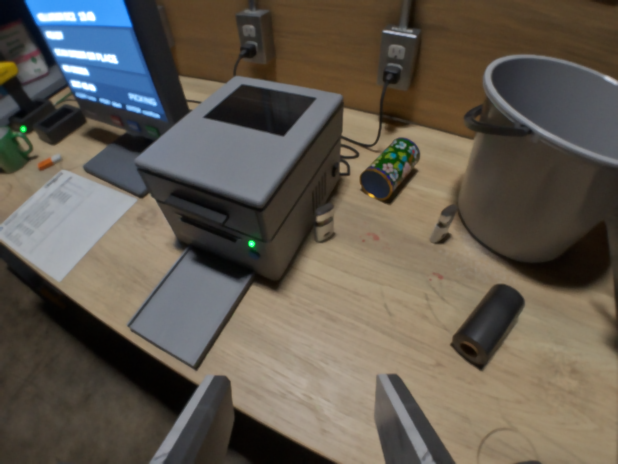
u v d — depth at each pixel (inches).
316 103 18.91
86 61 21.51
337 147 21.72
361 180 23.63
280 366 16.76
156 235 22.72
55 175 27.88
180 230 20.42
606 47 17.64
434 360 16.46
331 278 19.91
